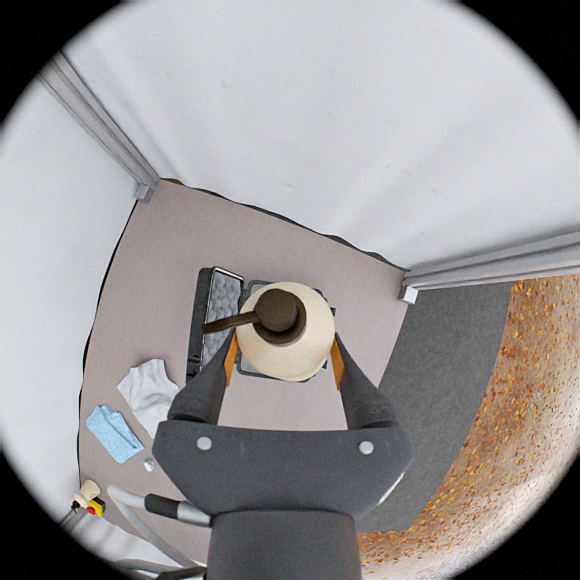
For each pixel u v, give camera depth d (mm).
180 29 141
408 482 1461
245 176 488
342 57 156
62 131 266
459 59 105
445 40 94
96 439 566
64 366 491
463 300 1566
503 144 158
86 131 327
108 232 552
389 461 79
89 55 161
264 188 522
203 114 297
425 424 1495
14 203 223
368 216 474
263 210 1485
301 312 142
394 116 204
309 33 141
